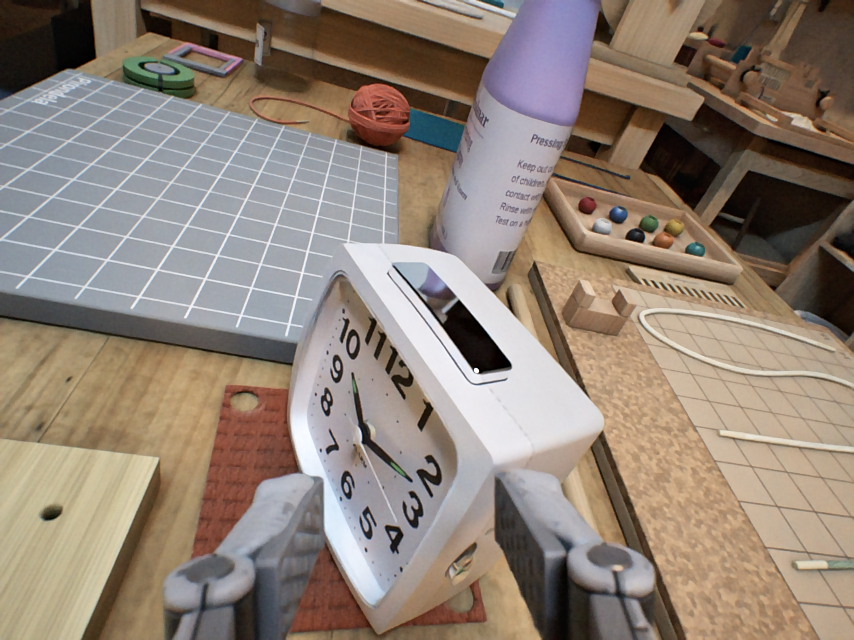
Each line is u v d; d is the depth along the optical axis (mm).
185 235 317
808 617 231
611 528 258
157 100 461
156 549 192
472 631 201
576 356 339
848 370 434
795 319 527
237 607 69
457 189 369
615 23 785
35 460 185
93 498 180
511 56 317
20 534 166
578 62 308
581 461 288
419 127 667
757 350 416
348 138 571
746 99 1945
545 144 324
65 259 271
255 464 228
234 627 68
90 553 167
